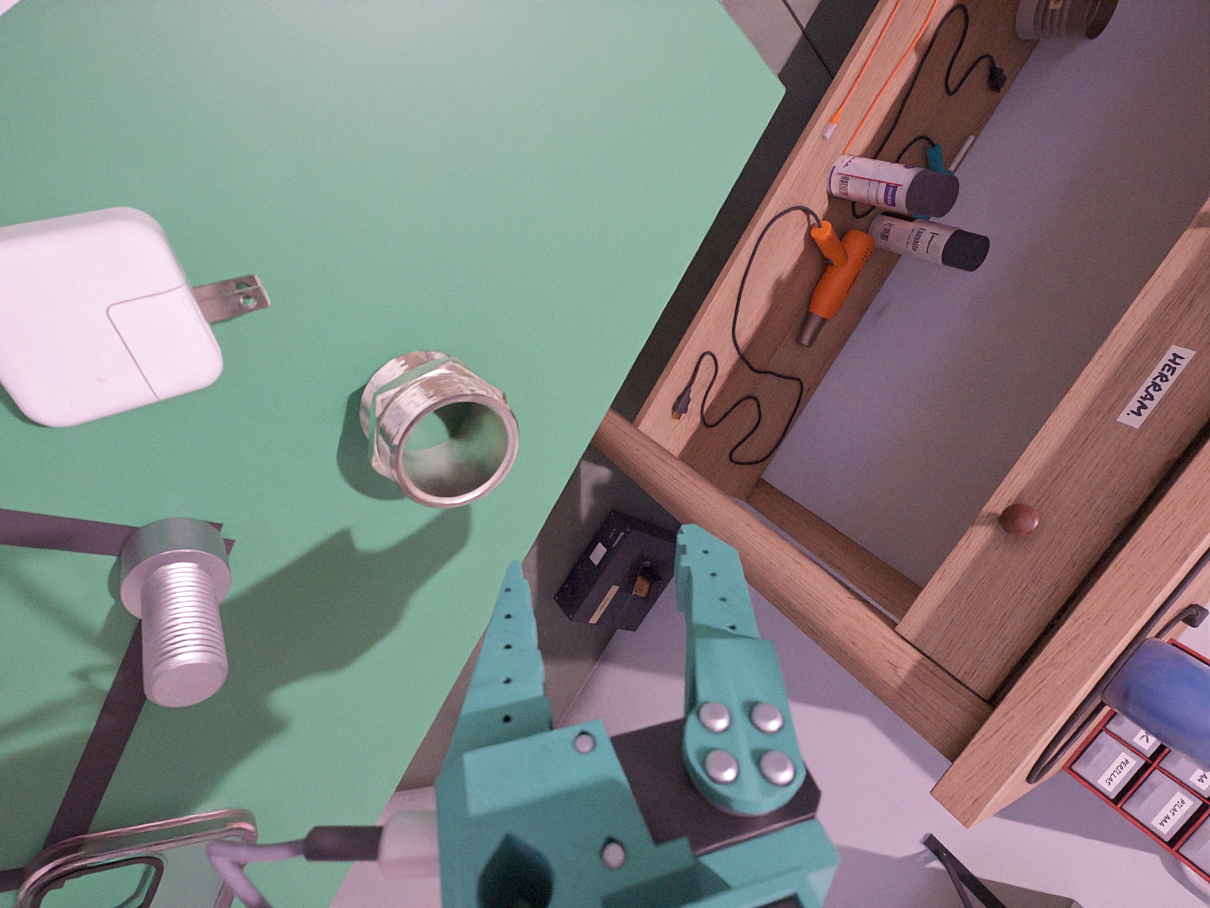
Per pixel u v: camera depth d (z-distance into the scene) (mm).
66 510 196
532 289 250
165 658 173
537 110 218
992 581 614
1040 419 1136
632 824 106
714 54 245
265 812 305
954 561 642
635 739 123
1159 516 514
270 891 335
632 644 1648
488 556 306
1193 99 1096
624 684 1634
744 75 257
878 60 985
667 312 1256
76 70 153
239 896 116
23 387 154
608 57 223
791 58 1131
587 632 1628
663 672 1560
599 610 1458
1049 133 1246
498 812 107
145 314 160
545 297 255
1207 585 741
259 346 205
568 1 206
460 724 128
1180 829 824
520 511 304
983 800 548
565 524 1387
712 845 107
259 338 203
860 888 1150
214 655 179
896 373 1340
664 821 110
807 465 1430
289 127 181
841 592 710
